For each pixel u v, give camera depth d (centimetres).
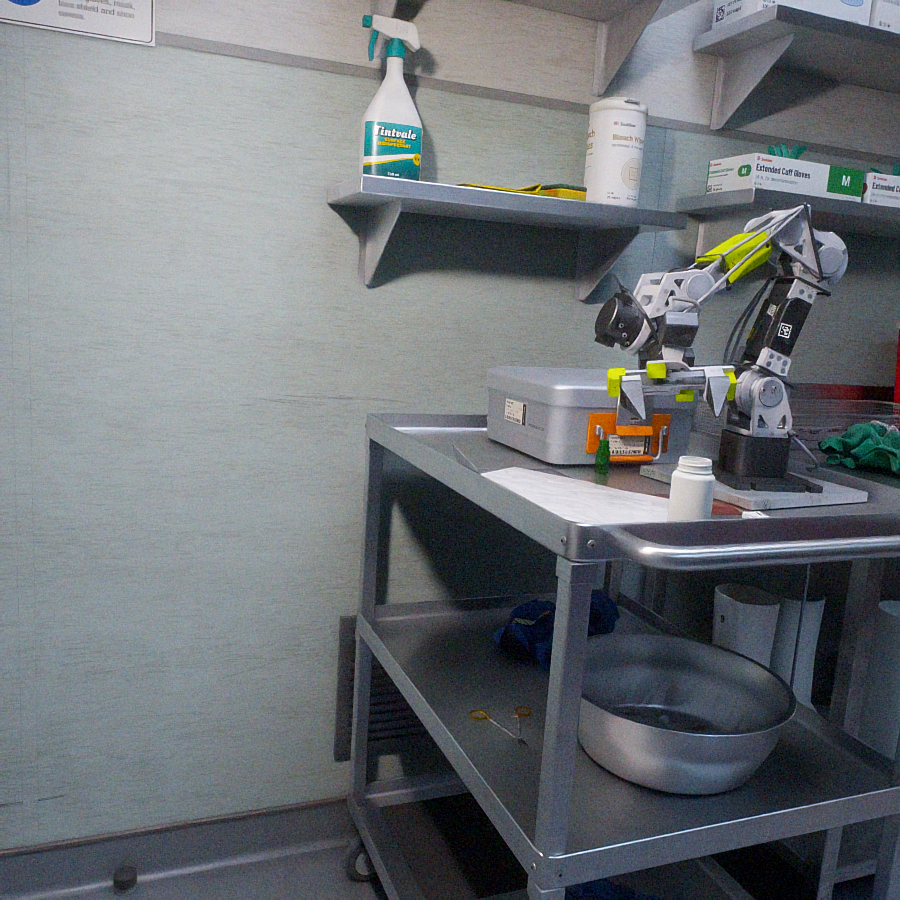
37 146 136.0
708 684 133.7
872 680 174.6
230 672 163.9
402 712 178.3
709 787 110.6
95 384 145.6
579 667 89.8
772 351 118.6
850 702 139.1
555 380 132.3
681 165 179.8
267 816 171.8
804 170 167.6
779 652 177.2
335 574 168.1
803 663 176.2
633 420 133.1
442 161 160.7
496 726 126.9
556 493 112.7
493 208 143.5
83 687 154.2
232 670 164.0
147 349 147.6
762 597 178.8
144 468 151.1
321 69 149.4
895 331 210.6
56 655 151.5
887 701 171.3
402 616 167.0
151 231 144.4
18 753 152.2
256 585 162.6
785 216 114.2
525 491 112.7
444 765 185.6
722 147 182.7
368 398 163.9
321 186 153.4
